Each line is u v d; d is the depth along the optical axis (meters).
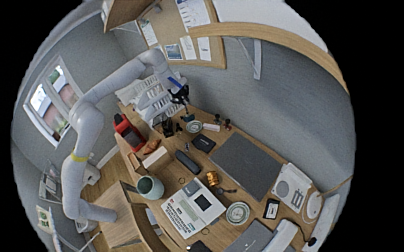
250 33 0.067
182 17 0.250
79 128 0.176
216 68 0.412
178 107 0.755
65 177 0.176
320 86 0.085
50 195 0.613
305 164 0.276
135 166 0.495
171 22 0.303
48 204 0.451
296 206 0.217
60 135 0.975
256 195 0.332
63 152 1.012
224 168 0.441
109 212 0.417
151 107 0.615
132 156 0.538
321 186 0.175
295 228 0.143
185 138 0.620
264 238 0.211
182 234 0.305
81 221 0.946
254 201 0.337
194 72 0.538
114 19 0.220
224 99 0.526
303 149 0.267
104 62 0.916
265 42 0.161
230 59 0.323
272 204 0.283
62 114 0.896
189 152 0.560
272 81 0.252
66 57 0.427
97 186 1.471
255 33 0.062
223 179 0.435
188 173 0.495
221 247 0.264
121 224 0.417
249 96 0.388
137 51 0.764
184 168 0.515
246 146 0.467
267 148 0.446
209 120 0.654
